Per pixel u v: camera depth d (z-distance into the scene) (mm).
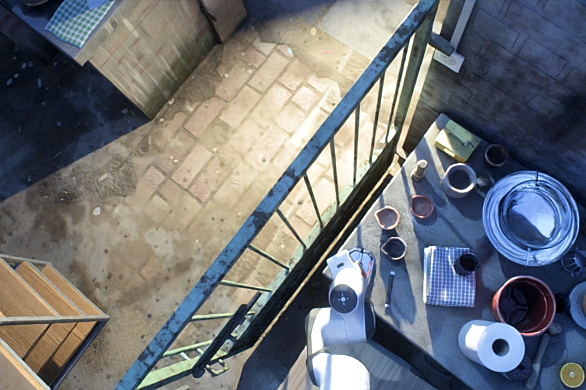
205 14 2462
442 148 1568
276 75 2673
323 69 2642
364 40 2653
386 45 1052
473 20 1150
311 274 2378
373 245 1540
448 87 1498
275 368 2289
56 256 2572
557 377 1373
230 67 2726
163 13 2227
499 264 1476
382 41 2638
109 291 2487
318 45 2683
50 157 2726
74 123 2760
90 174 2666
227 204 2522
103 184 2641
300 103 2612
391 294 1496
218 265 979
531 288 1365
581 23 921
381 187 2442
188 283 2445
